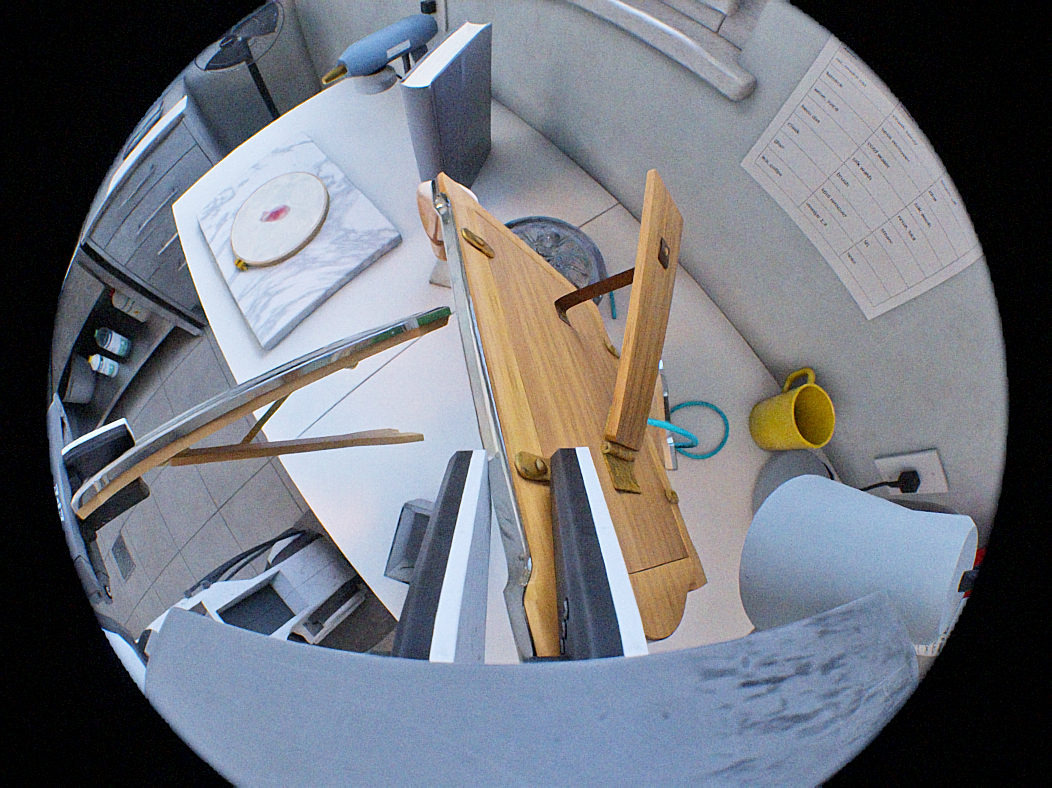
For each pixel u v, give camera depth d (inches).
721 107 11.67
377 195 20.18
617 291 20.09
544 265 8.03
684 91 12.37
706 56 9.39
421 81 11.20
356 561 16.77
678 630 17.23
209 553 46.14
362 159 20.63
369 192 20.19
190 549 45.79
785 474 18.31
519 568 3.21
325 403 17.94
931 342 9.75
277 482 49.30
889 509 4.26
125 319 43.30
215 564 45.95
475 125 16.94
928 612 2.44
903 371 11.86
